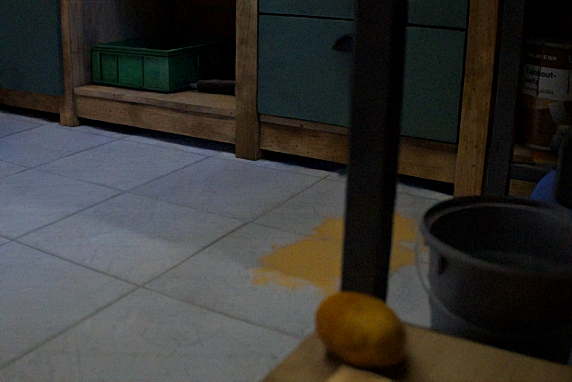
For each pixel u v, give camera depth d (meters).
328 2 1.428
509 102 1.218
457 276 0.688
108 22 2.006
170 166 1.590
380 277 0.669
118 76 1.901
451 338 0.628
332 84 1.478
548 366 0.579
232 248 1.154
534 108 1.356
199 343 0.864
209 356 0.836
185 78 1.875
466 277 0.678
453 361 0.590
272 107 1.572
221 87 1.804
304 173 1.560
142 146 1.752
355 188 0.643
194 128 1.724
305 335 0.890
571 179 0.905
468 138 1.356
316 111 1.517
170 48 2.221
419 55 1.360
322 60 1.474
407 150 1.448
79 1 1.855
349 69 1.448
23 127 1.934
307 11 1.459
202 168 1.580
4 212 1.281
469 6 1.294
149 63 1.828
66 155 1.663
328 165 1.624
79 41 1.888
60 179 1.482
